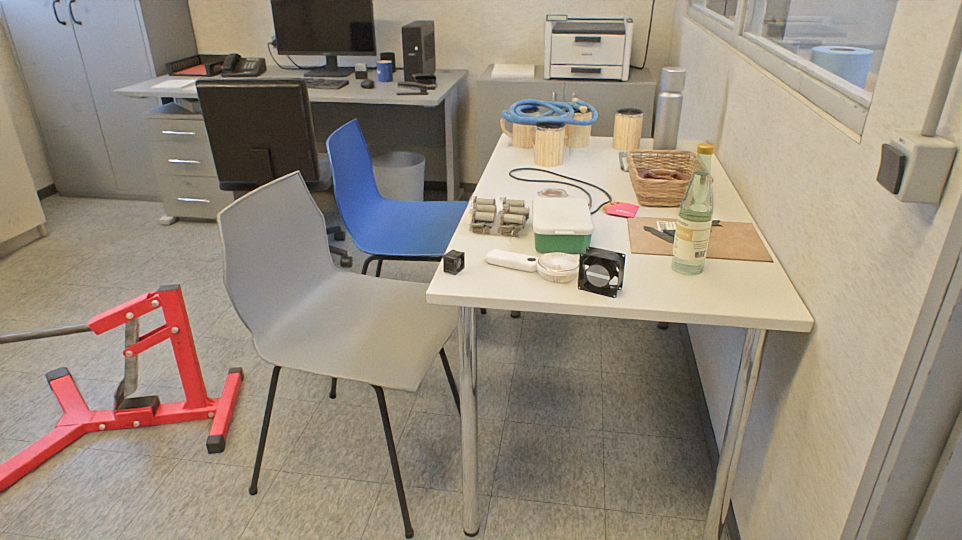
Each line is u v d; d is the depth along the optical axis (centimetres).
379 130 358.3
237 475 177.9
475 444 146.2
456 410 202.5
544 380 216.3
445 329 163.6
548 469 179.4
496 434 192.4
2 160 297.6
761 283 126.1
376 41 352.8
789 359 126.1
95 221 345.3
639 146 211.1
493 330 244.8
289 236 168.0
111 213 355.7
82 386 214.6
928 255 79.4
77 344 237.5
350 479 176.4
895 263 87.3
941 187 76.3
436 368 222.8
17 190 306.6
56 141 363.0
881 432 85.7
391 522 163.1
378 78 318.2
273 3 324.8
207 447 184.3
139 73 336.6
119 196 373.8
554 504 168.1
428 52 319.8
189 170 326.2
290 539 158.5
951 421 77.9
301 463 182.0
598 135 310.3
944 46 78.8
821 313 111.7
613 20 320.4
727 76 196.1
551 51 298.9
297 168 255.0
